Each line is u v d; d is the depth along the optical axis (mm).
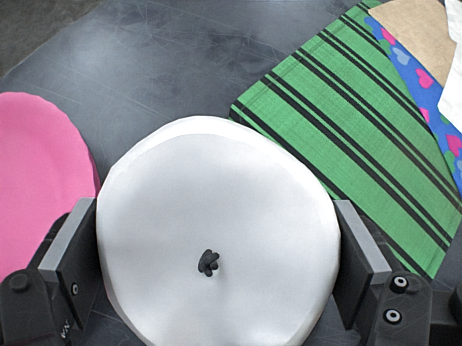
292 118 262
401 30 328
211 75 268
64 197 193
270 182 85
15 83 239
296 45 296
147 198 83
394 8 346
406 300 63
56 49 256
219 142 80
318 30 309
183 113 252
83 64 255
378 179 256
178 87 260
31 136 204
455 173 271
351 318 80
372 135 270
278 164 85
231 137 80
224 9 299
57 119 201
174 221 88
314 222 87
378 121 277
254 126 254
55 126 200
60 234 79
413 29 335
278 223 89
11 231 182
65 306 70
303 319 85
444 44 342
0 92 233
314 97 273
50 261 69
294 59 285
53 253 72
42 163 201
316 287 85
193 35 281
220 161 81
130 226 84
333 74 286
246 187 84
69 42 261
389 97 290
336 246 86
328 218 87
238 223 88
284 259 88
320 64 288
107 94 248
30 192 193
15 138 203
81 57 257
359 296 76
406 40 323
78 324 75
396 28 328
